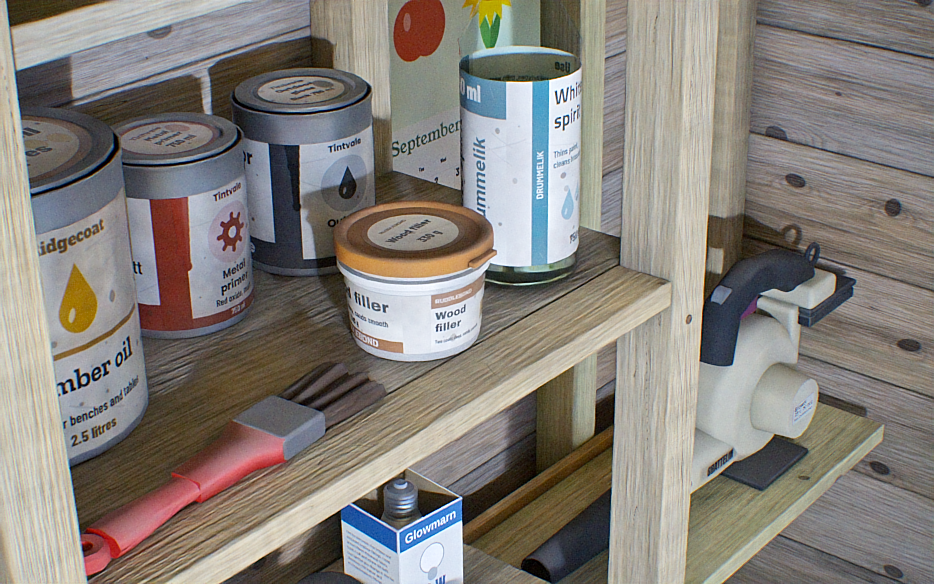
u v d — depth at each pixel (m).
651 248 1.027
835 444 1.561
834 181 1.597
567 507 1.468
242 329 0.969
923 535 1.674
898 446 1.657
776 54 1.589
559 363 0.945
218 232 0.939
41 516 0.656
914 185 1.538
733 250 1.688
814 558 1.785
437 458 1.445
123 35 0.622
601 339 0.975
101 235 0.797
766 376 1.473
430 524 1.182
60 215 0.769
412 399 0.888
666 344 1.047
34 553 0.658
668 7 0.952
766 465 1.517
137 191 0.915
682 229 1.012
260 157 1.005
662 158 0.995
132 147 0.933
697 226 1.026
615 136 1.528
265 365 0.926
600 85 1.401
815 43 1.555
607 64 1.482
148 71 1.055
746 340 1.461
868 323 1.629
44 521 0.658
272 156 1.000
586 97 1.389
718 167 1.639
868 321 1.628
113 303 0.818
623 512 1.127
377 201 1.154
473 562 1.288
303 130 0.991
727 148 1.623
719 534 1.422
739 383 1.451
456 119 1.306
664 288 1.019
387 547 1.175
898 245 1.573
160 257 0.931
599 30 1.376
